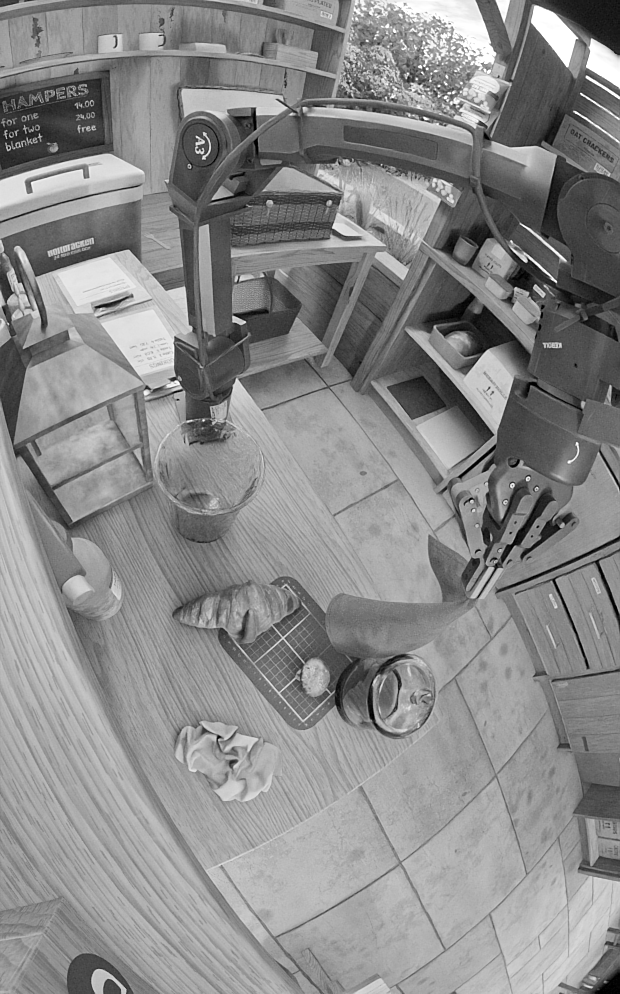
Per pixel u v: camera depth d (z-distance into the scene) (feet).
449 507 5.168
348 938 2.546
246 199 0.904
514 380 0.565
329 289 5.549
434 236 3.099
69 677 0.400
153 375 1.980
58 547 0.772
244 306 6.012
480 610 4.517
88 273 2.421
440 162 0.372
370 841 3.253
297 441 5.460
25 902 0.268
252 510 1.722
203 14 1.540
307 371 6.071
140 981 0.213
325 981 1.880
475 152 0.301
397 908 2.710
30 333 0.900
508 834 2.996
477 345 4.116
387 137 0.400
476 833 3.112
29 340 0.902
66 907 0.264
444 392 5.645
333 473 5.275
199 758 1.258
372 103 0.351
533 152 0.227
